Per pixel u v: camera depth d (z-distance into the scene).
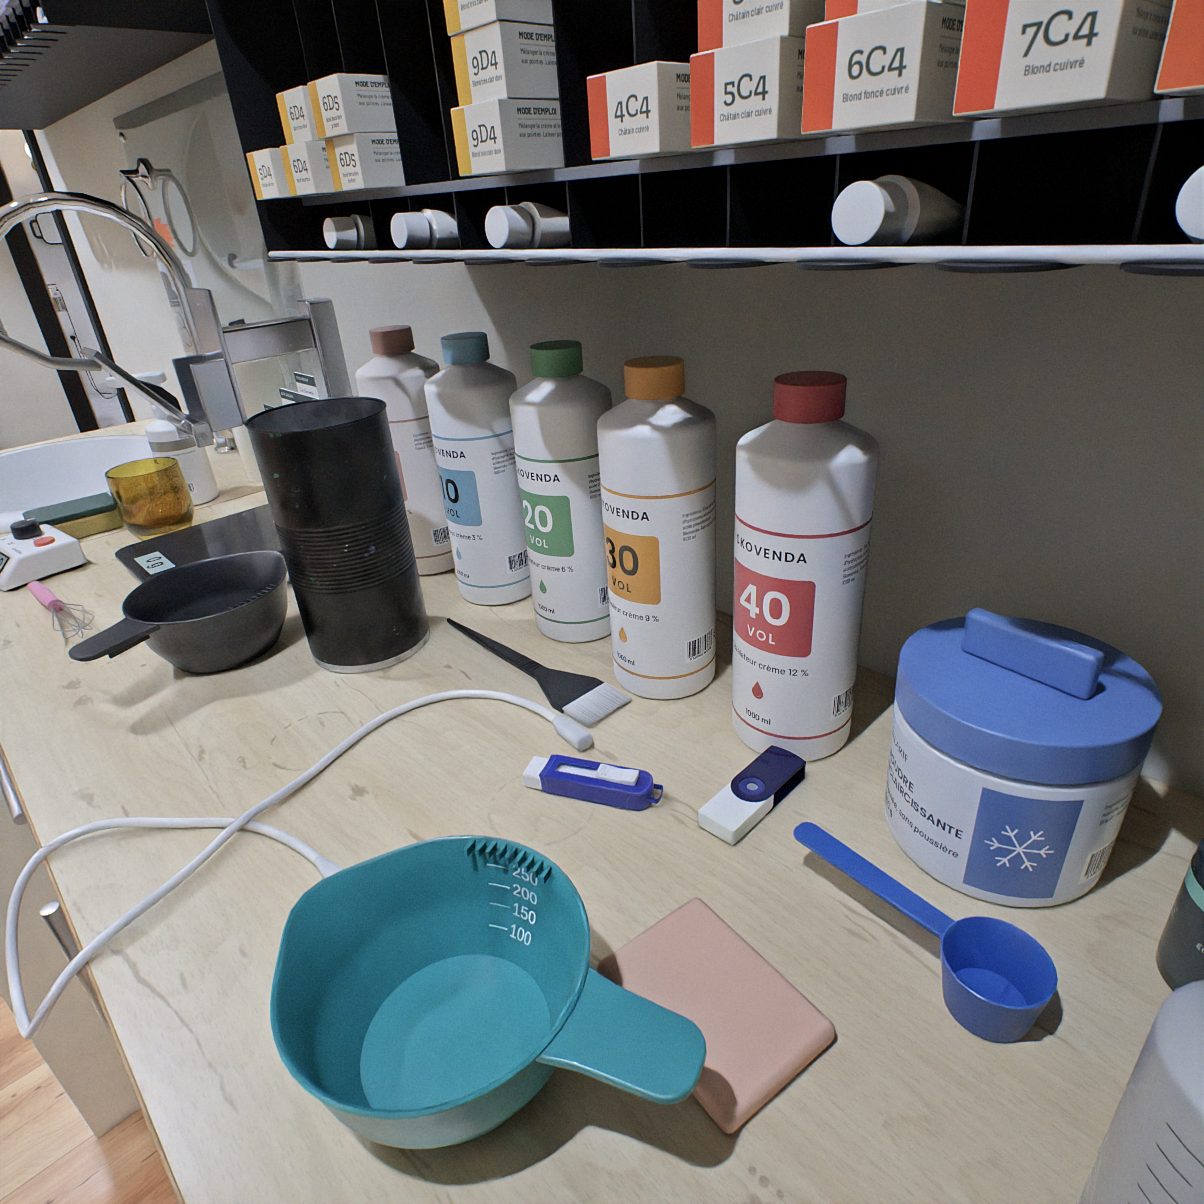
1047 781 0.341
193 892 0.428
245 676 0.628
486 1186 0.290
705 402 0.600
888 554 0.532
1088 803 0.347
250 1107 0.322
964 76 0.239
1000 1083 0.311
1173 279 0.366
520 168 0.414
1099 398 0.406
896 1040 0.329
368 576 0.588
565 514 0.583
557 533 0.592
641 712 0.549
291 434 0.529
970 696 0.366
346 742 0.531
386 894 0.362
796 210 0.395
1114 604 0.438
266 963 0.384
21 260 2.438
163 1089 0.331
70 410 2.654
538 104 0.410
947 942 0.341
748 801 0.444
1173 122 0.246
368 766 0.515
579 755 0.511
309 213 0.656
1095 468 0.419
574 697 0.560
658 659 0.541
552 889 0.349
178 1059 0.343
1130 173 0.361
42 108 1.377
